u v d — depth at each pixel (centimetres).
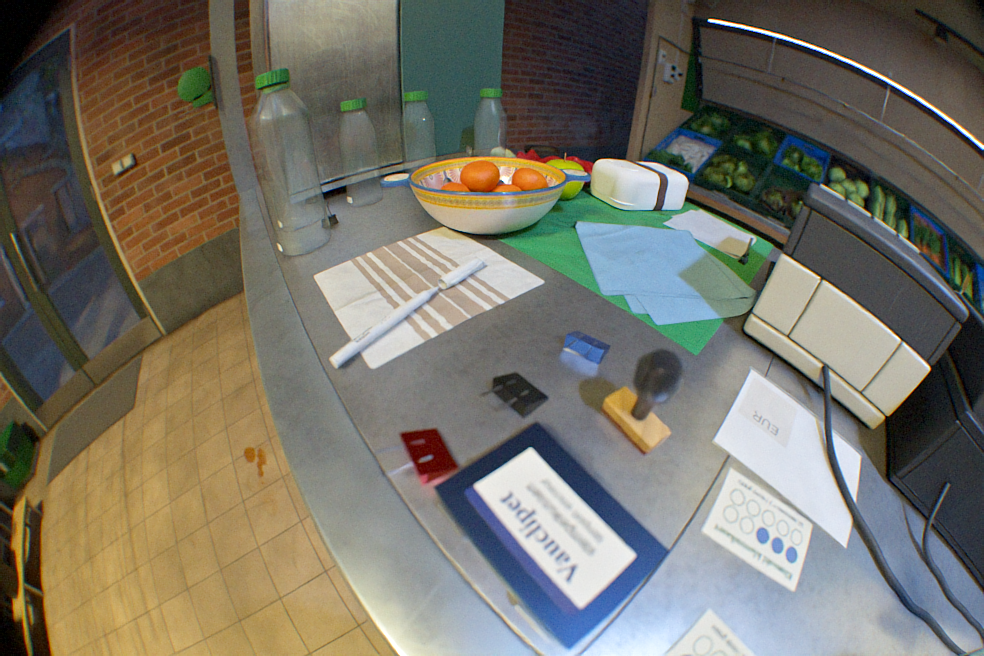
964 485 8.0
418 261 35.4
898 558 10.8
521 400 20.7
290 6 23.7
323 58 34.9
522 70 220.9
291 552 76.8
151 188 92.9
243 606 59.0
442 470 17.7
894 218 113.5
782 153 172.8
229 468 92.4
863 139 113.1
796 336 24.0
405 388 22.7
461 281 32.6
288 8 23.8
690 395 23.4
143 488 73.5
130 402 100.7
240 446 100.1
